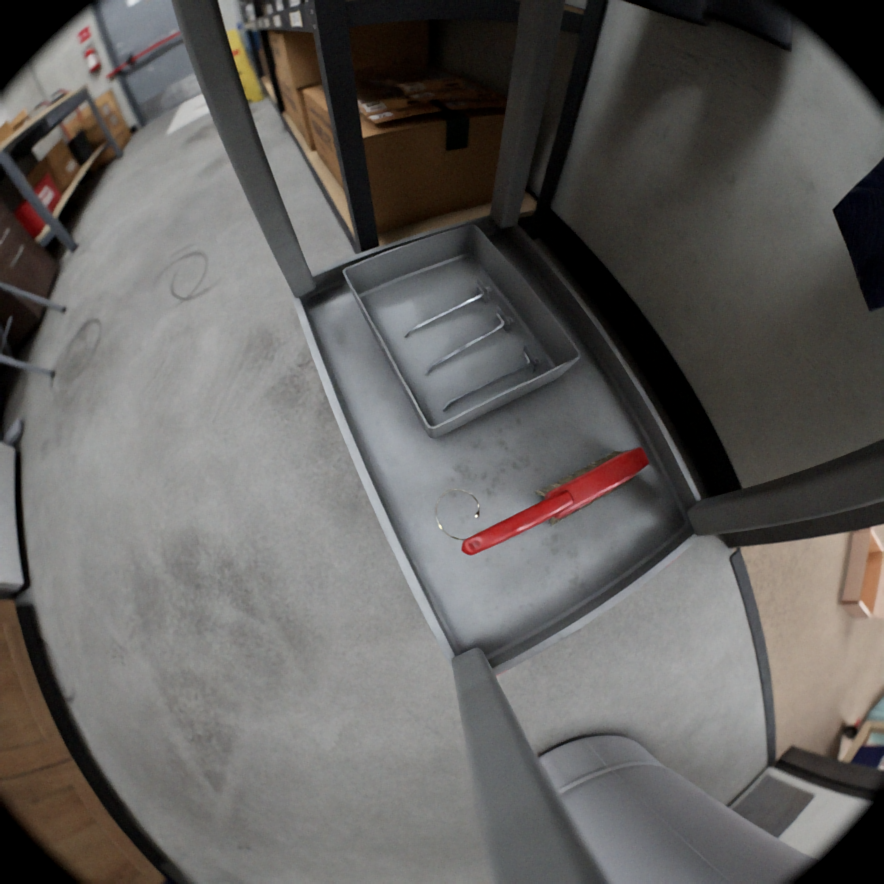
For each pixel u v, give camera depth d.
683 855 0.108
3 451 0.516
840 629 0.480
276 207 0.342
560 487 0.417
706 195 0.334
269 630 0.543
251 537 0.589
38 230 0.672
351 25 0.197
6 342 0.610
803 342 0.296
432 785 0.461
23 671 0.304
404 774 0.468
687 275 0.463
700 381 0.545
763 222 0.268
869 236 0.083
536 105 0.316
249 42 0.883
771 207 0.240
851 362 0.219
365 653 0.539
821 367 0.277
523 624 0.426
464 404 0.504
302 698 0.509
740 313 0.393
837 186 0.115
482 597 0.437
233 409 0.657
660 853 0.131
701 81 0.187
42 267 0.724
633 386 0.483
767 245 0.283
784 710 0.437
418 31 0.479
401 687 0.522
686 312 0.507
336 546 0.589
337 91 0.294
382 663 0.534
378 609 0.561
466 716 0.217
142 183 1.010
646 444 0.495
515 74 0.279
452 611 0.431
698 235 0.395
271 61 0.663
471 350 0.528
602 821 0.236
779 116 0.124
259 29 0.484
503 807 0.103
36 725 0.232
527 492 0.475
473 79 0.589
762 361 0.388
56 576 0.529
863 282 0.115
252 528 0.594
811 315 0.263
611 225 0.565
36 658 0.409
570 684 0.520
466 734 0.191
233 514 0.599
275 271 0.759
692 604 0.554
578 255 0.706
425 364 0.521
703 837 0.120
